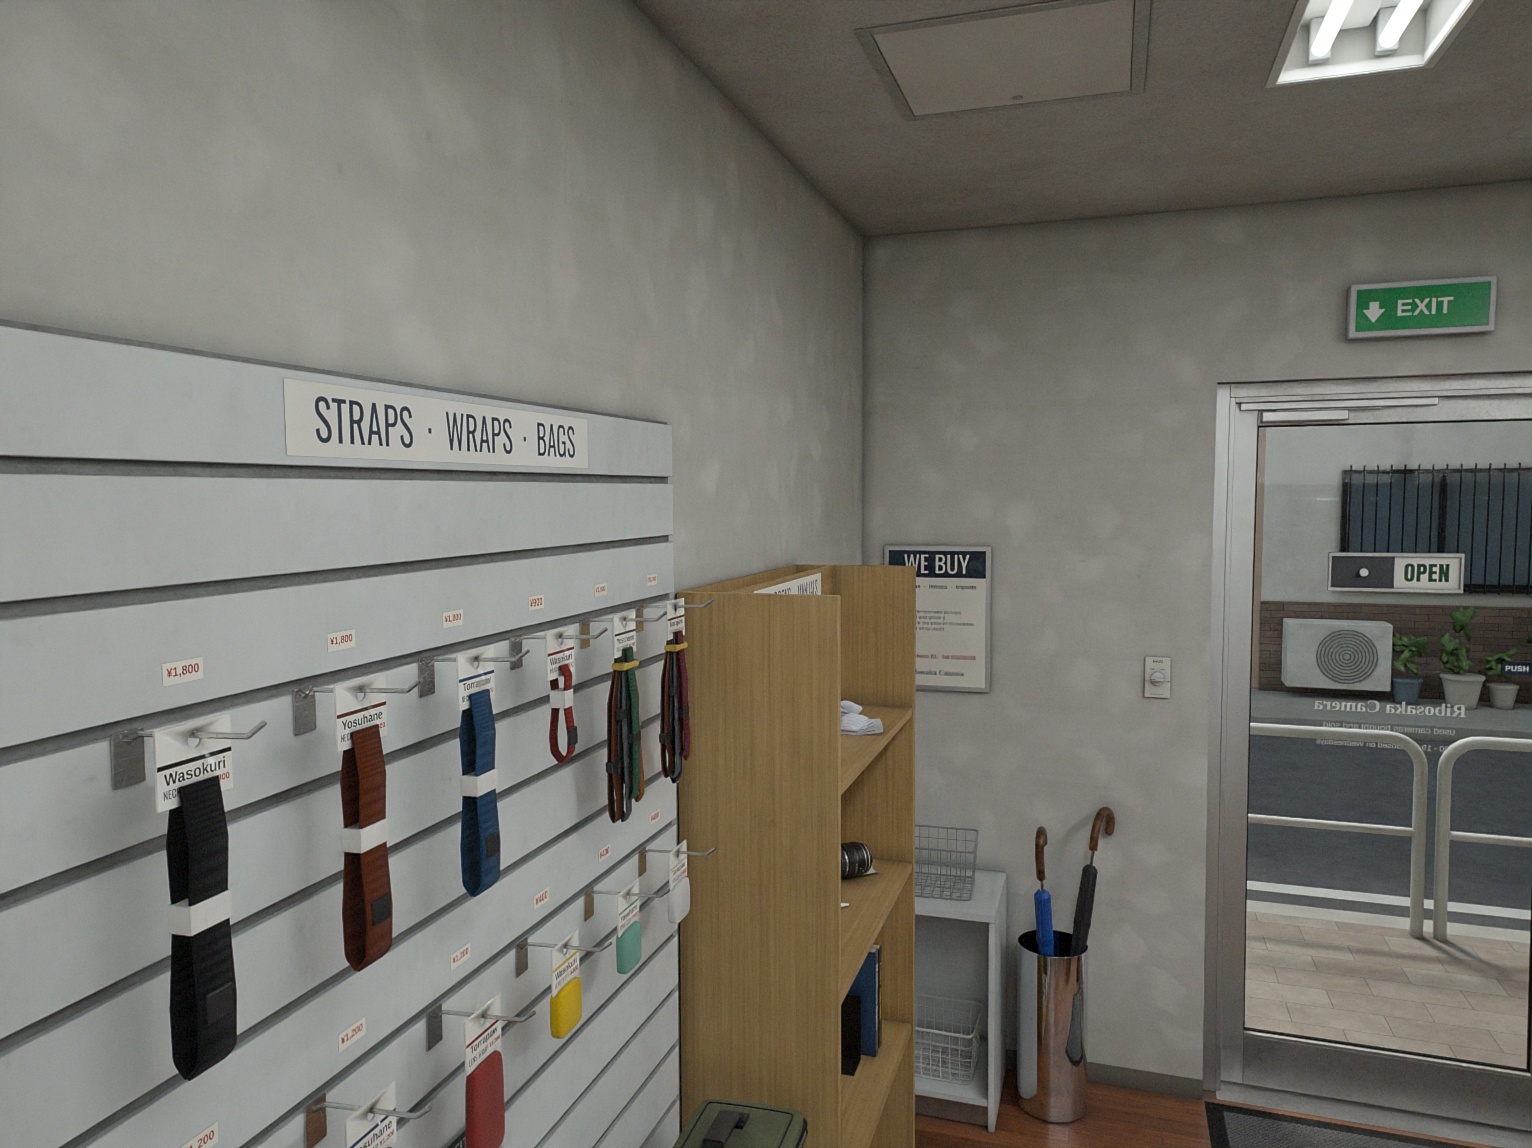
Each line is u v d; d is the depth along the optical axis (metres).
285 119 1.035
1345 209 2.974
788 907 1.937
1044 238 3.211
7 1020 0.769
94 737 0.836
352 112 1.124
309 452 1.033
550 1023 1.380
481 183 1.349
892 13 1.803
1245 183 2.826
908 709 2.592
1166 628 3.187
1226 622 3.194
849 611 2.647
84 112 0.839
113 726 0.851
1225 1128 3.109
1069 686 3.282
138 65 0.884
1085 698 3.270
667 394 1.916
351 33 1.122
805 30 1.866
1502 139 2.513
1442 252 2.915
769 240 2.461
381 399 1.132
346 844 1.004
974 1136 3.068
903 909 2.660
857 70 2.042
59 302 0.821
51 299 0.815
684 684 1.733
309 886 1.059
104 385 0.828
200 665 0.916
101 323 0.854
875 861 2.653
